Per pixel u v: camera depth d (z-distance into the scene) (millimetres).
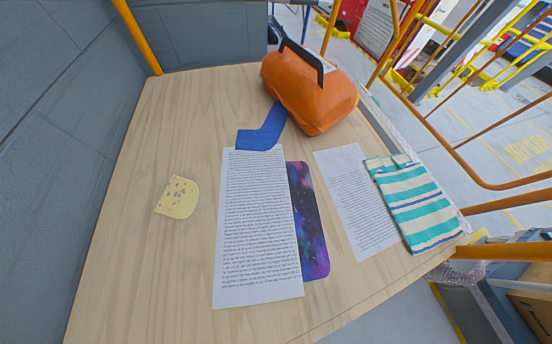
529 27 381
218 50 693
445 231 314
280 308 246
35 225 197
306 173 377
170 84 532
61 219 230
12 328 158
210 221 307
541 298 427
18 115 194
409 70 2178
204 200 328
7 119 182
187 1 522
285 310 245
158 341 212
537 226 904
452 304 664
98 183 307
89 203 282
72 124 269
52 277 206
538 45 1422
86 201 276
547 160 1278
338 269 280
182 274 258
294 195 346
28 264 183
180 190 333
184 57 670
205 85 538
